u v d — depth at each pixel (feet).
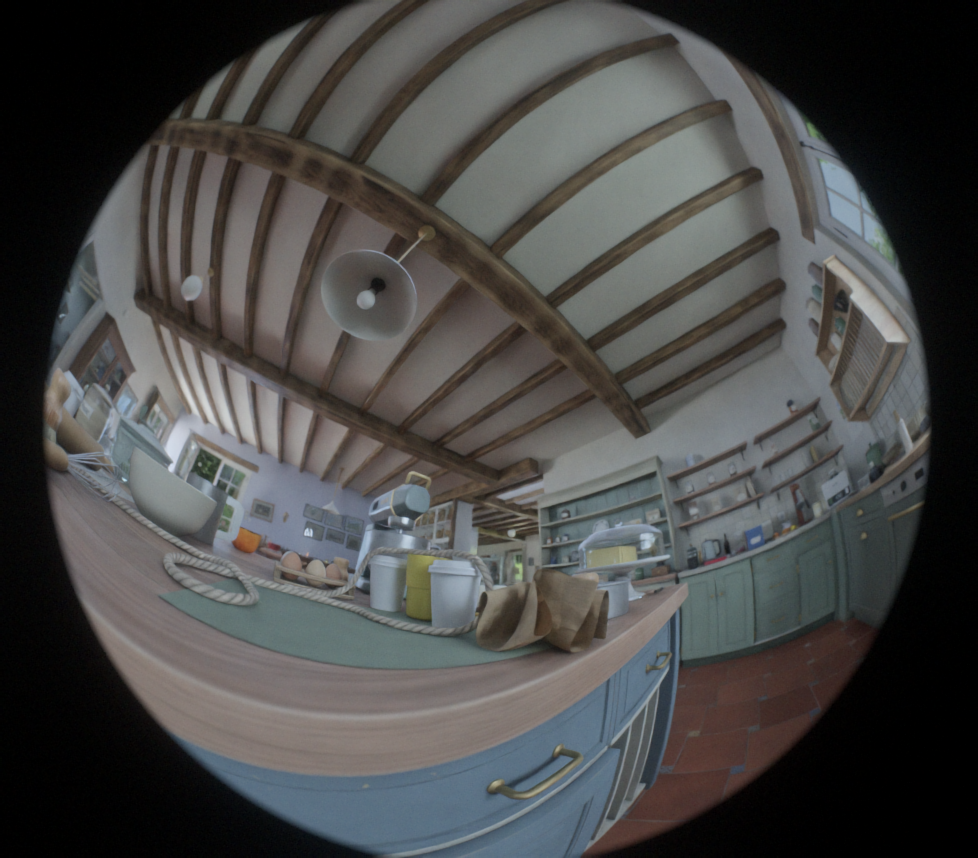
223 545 1.268
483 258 4.346
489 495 16.755
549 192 3.591
